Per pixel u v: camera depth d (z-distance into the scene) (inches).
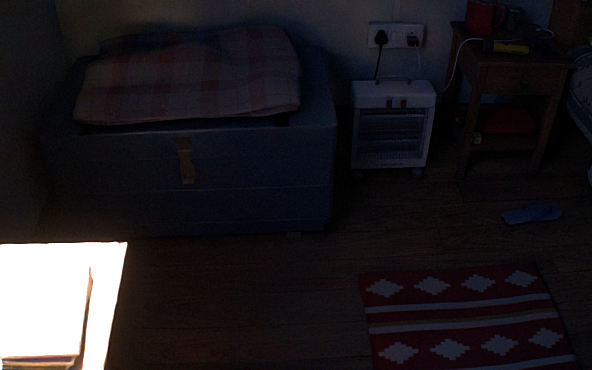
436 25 84.86
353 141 82.28
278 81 64.92
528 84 74.31
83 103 64.09
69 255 33.48
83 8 79.01
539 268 71.90
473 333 64.02
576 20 77.75
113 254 33.65
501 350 62.04
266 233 76.98
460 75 90.81
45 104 75.18
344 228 77.82
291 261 73.13
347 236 76.64
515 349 62.06
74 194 68.48
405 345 62.84
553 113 79.15
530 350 61.82
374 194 83.29
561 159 90.38
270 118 65.67
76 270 31.54
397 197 82.81
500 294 68.43
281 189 70.35
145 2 79.43
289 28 83.90
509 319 65.42
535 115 92.45
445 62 89.13
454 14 83.78
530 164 86.15
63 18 79.66
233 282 70.29
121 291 32.27
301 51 78.78
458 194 83.40
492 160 89.87
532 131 84.01
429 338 63.63
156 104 64.37
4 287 30.32
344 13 82.87
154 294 68.51
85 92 65.74
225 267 72.18
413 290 69.08
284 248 74.87
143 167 66.77
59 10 78.78
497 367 60.29
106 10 79.61
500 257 73.54
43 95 74.41
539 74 74.78
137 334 63.83
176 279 70.47
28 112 69.17
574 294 68.31
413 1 82.15
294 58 71.85
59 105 68.20
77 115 63.15
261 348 62.85
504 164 89.11
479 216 79.71
